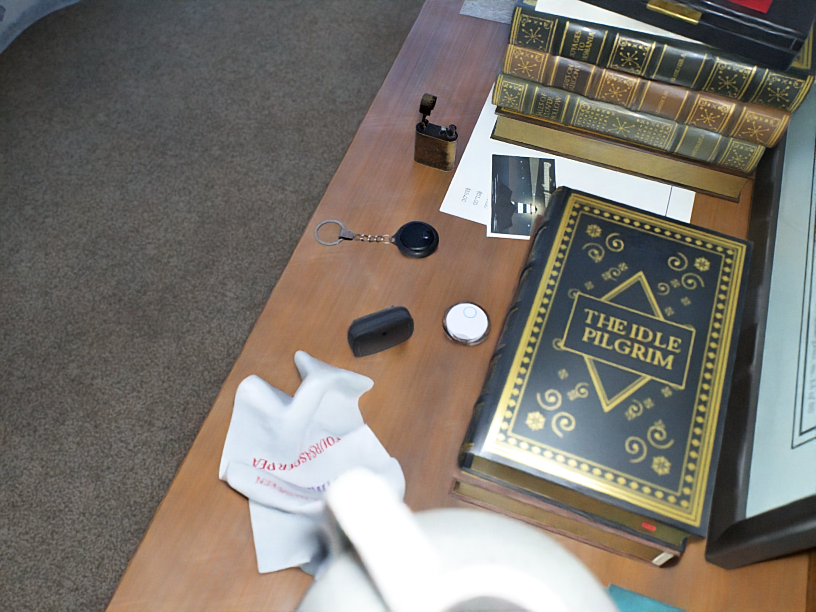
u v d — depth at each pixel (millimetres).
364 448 533
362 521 230
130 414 1401
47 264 1569
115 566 1259
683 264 551
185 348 1477
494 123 731
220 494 534
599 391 495
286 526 509
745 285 543
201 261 1586
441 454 555
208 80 1869
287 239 1622
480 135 723
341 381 539
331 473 532
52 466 1345
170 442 1375
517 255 651
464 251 652
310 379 523
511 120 701
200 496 533
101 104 1815
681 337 519
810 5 558
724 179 679
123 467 1348
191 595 498
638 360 508
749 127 612
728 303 535
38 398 1412
